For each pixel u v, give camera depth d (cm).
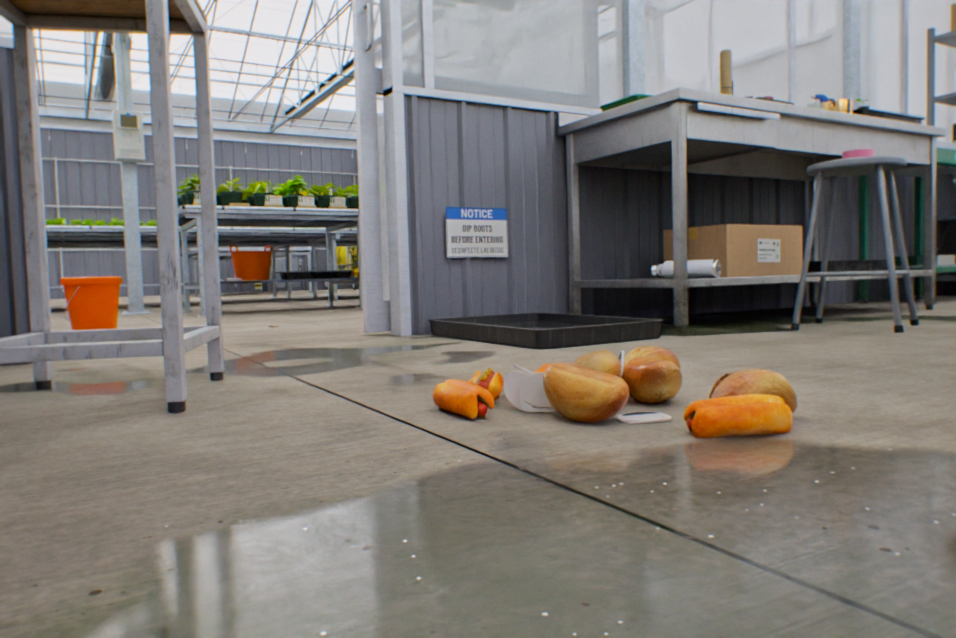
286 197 541.7
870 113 328.4
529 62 316.1
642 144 277.0
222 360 171.5
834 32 428.4
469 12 299.7
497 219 304.1
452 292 296.3
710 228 298.5
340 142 1543.0
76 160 1283.3
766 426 98.7
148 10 125.5
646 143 275.1
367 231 288.3
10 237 215.5
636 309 349.4
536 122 314.9
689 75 367.2
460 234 295.1
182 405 130.3
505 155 306.9
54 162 1272.5
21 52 159.0
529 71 316.3
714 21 375.3
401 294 282.2
